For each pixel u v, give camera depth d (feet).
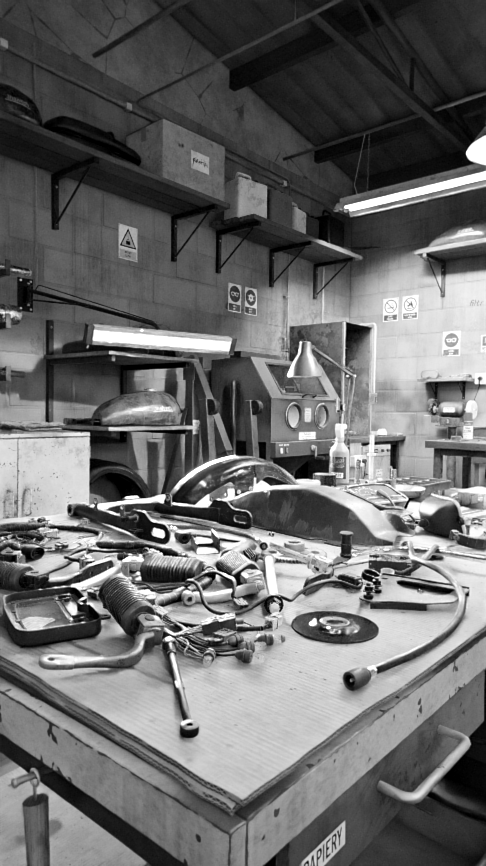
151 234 13.124
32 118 9.715
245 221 13.832
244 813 1.515
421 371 17.857
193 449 12.796
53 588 2.966
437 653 2.419
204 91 14.273
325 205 17.987
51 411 11.319
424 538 4.583
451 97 15.002
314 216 17.719
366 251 18.966
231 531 4.671
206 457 11.620
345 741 1.844
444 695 2.392
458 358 17.149
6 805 4.180
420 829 3.796
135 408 10.577
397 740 2.093
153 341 10.142
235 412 13.776
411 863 3.533
